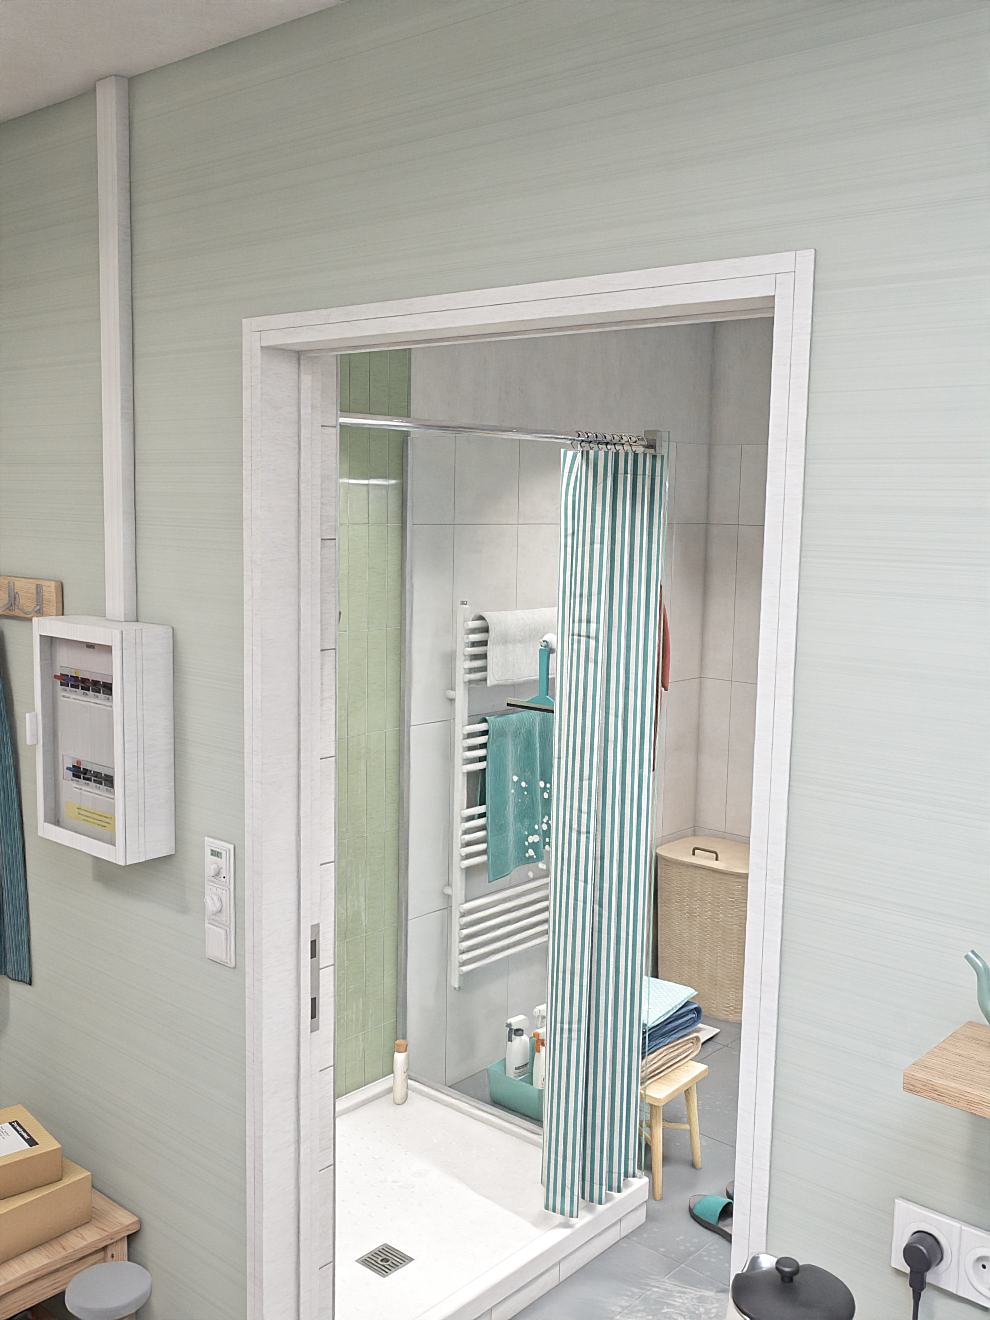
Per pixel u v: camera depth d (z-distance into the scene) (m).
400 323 1.857
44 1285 2.407
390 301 1.867
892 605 1.405
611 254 1.611
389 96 1.842
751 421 4.799
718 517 4.921
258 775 2.162
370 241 1.891
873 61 1.370
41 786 2.429
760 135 1.464
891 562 1.402
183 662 2.286
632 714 3.053
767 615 1.502
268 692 2.150
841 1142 1.500
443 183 1.787
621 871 3.107
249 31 2.015
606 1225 3.215
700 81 1.509
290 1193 2.299
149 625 2.299
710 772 5.038
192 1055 2.367
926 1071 1.253
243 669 2.173
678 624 4.870
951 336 1.339
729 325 4.827
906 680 1.402
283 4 1.901
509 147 1.705
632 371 4.498
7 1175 2.393
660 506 3.043
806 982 1.513
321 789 2.349
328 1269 2.484
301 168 1.977
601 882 3.058
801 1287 1.243
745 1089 1.575
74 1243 2.430
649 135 1.561
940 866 1.393
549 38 1.647
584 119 1.622
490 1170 3.416
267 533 2.116
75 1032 2.640
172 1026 2.403
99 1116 2.604
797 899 1.512
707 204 1.516
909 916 1.421
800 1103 1.531
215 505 2.188
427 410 3.754
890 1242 1.469
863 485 1.416
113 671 2.234
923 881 1.407
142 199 2.254
